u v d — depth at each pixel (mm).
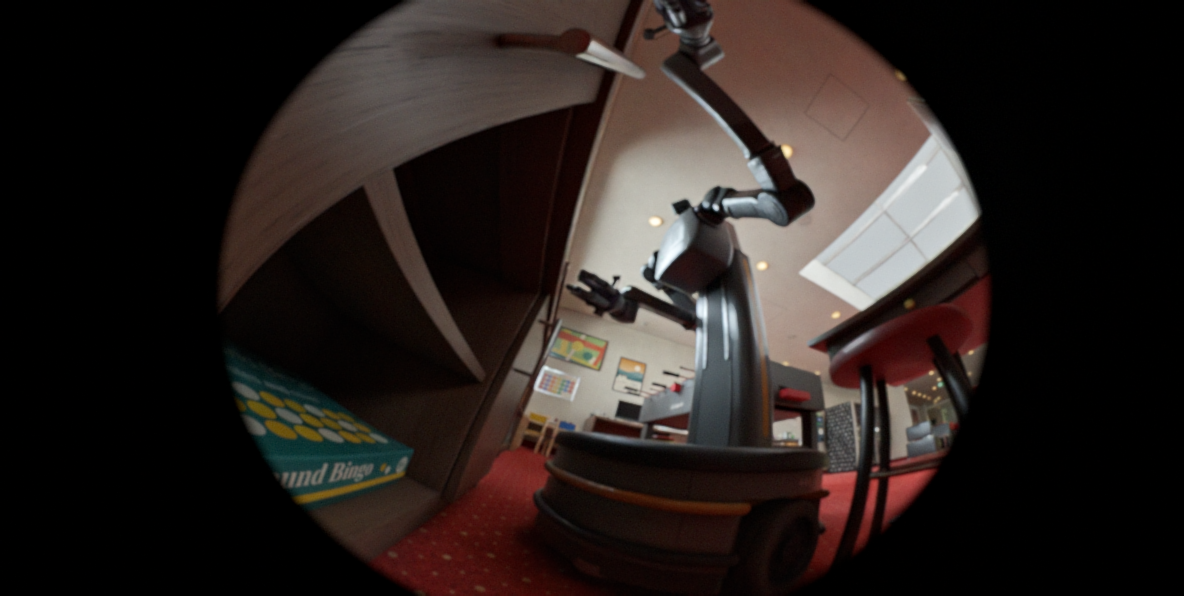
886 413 279
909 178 1615
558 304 1530
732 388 539
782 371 1203
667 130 1865
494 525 291
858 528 122
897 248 2420
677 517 200
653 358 4458
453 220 402
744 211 607
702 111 1633
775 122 1495
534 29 65
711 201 751
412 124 53
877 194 1551
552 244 403
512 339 421
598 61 67
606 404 3711
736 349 599
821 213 2008
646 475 254
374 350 326
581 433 356
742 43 1022
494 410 367
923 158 1304
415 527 170
